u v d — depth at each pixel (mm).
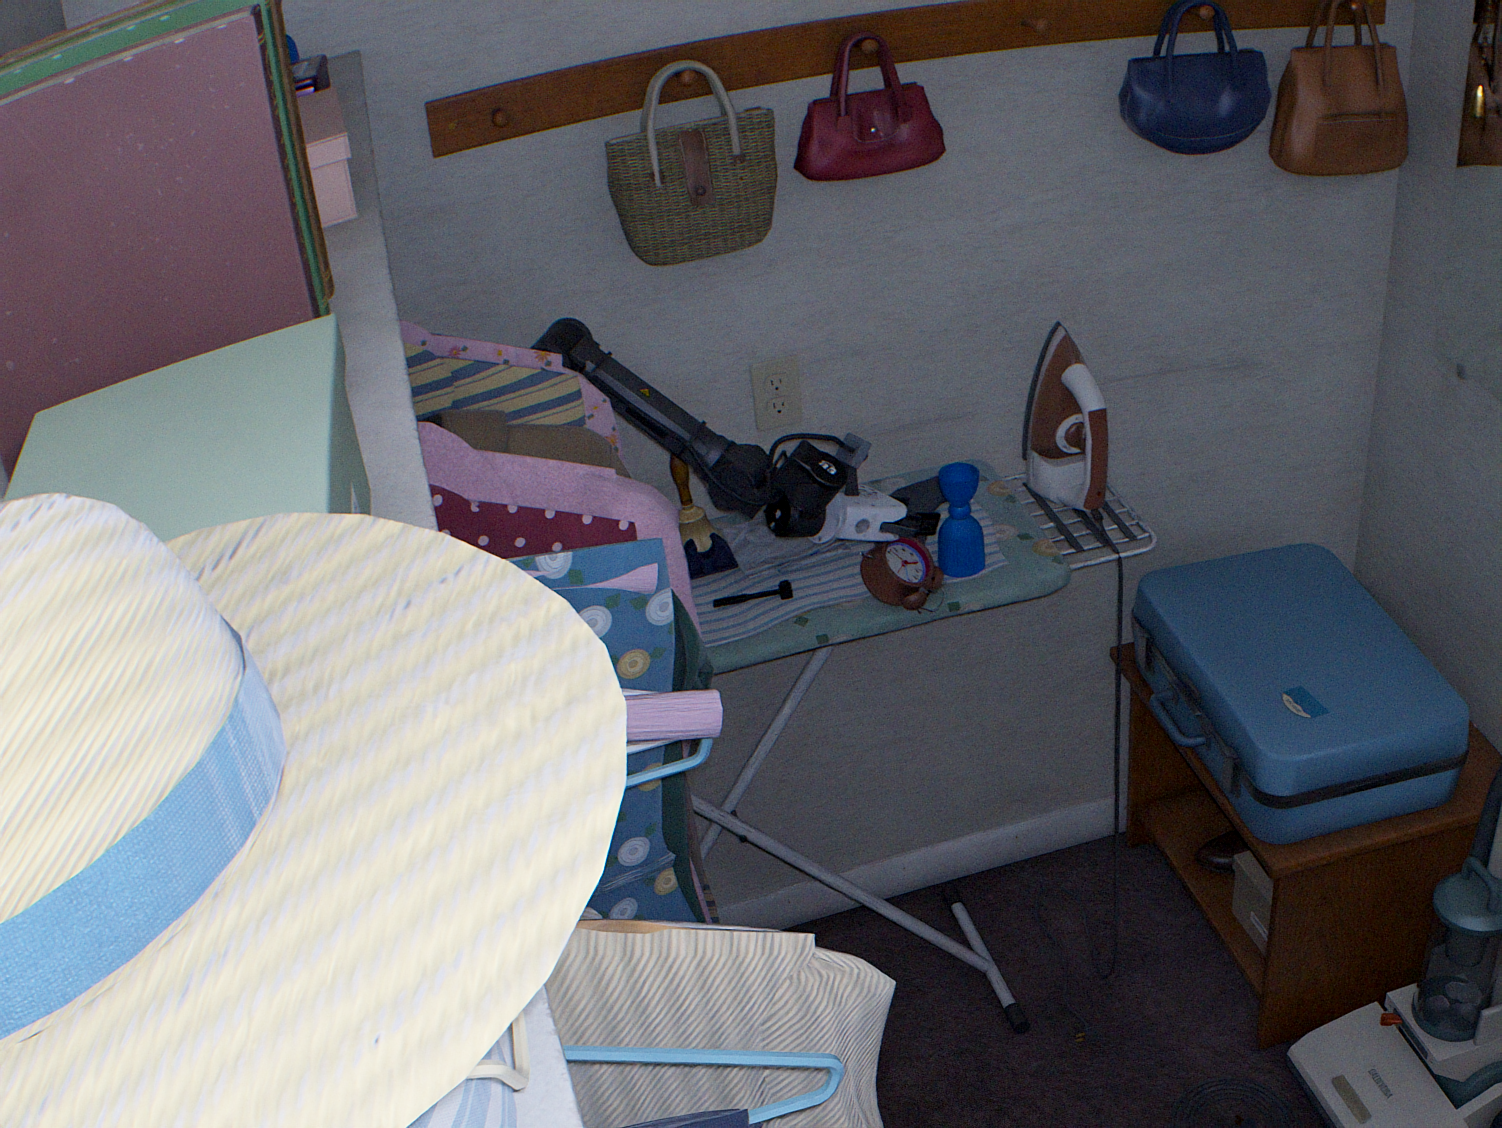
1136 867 3204
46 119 751
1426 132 2284
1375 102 2180
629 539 1369
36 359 868
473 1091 555
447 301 1978
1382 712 2528
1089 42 2053
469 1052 433
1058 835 3201
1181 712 2713
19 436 901
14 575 382
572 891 472
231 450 721
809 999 1075
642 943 986
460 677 533
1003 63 2035
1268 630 2653
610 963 975
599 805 493
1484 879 2467
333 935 454
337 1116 413
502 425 1424
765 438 2355
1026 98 2090
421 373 1450
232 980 441
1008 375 2438
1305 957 2788
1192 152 2155
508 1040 643
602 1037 1006
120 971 433
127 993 432
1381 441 2760
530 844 482
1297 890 2655
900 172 2111
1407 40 2210
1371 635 2654
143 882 427
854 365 2322
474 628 553
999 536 2321
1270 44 2147
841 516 2007
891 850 3078
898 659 2766
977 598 2235
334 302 1104
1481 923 2481
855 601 2217
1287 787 2490
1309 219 2412
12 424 892
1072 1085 2874
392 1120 414
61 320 858
